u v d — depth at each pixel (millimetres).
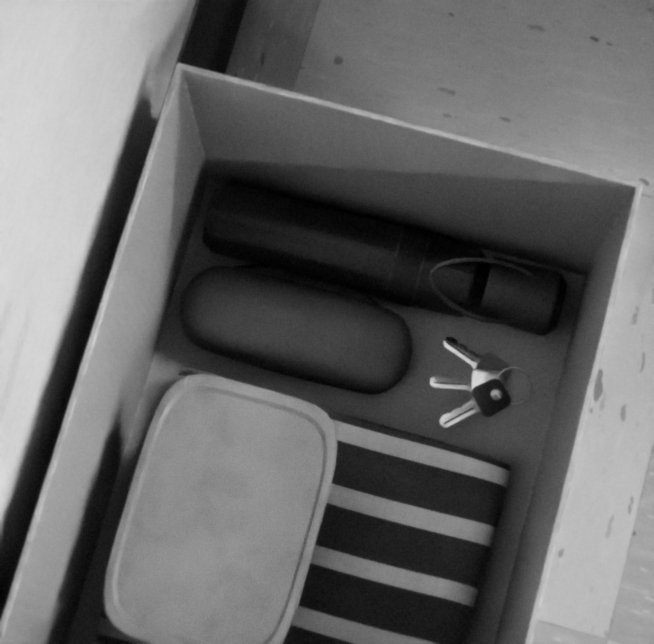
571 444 896
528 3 1163
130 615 960
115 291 920
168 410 988
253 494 976
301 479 978
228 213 1071
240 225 1071
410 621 1030
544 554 882
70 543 982
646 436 1088
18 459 897
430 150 955
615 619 1060
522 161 931
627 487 1080
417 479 1058
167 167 974
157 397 1093
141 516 973
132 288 966
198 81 950
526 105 1144
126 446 1084
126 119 941
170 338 1102
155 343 1094
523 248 1090
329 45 1156
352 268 1067
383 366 1060
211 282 1072
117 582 964
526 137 1139
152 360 1098
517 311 1063
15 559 954
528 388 1092
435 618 1027
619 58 1152
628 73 1150
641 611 1061
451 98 1146
